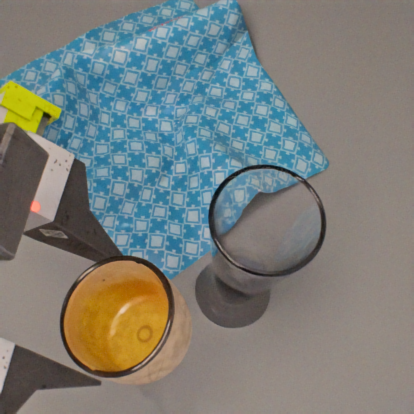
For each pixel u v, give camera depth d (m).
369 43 0.717
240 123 0.656
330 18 0.724
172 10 0.705
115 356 0.379
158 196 0.635
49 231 0.357
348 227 0.642
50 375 0.335
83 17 0.699
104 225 0.616
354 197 0.653
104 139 0.640
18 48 0.680
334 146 0.670
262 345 0.597
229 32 0.648
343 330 0.608
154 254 0.607
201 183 0.628
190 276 0.614
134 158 0.628
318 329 0.606
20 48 0.681
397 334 0.610
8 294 0.594
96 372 0.340
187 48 0.639
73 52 0.680
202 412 0.573
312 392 0.586
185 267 0.614
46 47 0.683
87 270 0.369
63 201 0.352
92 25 0.696
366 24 0.726
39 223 0.351
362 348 0.603
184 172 0.643
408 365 0.601
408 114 0.691
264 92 0.674
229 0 0.638
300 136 0.659
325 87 0.693
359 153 0.670
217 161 0.618
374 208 0.651
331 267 0.627
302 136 0.660
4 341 0.315
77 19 0.698
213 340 0.596
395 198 0.656
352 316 0.613
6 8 0.696
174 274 0.609
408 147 0.677
